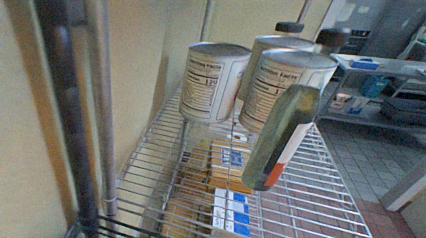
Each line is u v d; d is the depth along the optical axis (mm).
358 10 4250
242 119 645
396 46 4245
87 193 306
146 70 547
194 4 933
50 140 266
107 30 248
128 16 384
